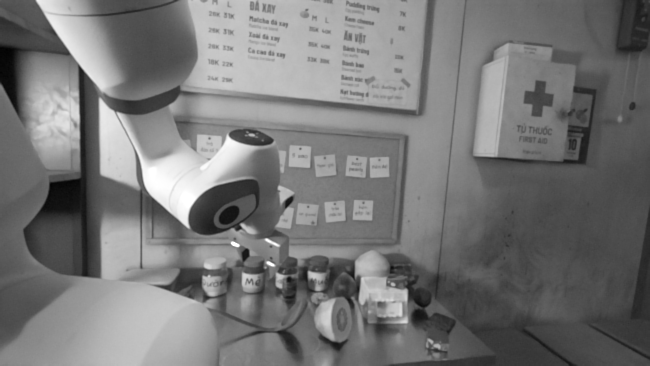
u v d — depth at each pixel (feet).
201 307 0.680
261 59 3.216
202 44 3.081
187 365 0.562
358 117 3.547
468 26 3.716
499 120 3.478
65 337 0.512
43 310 0.553
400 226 3.816
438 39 3.651
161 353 0.534
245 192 1.381
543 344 3.815
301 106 3.393
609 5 4.120
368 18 3.409
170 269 3.128
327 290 3.324
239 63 3.174
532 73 3.477
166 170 1.371
